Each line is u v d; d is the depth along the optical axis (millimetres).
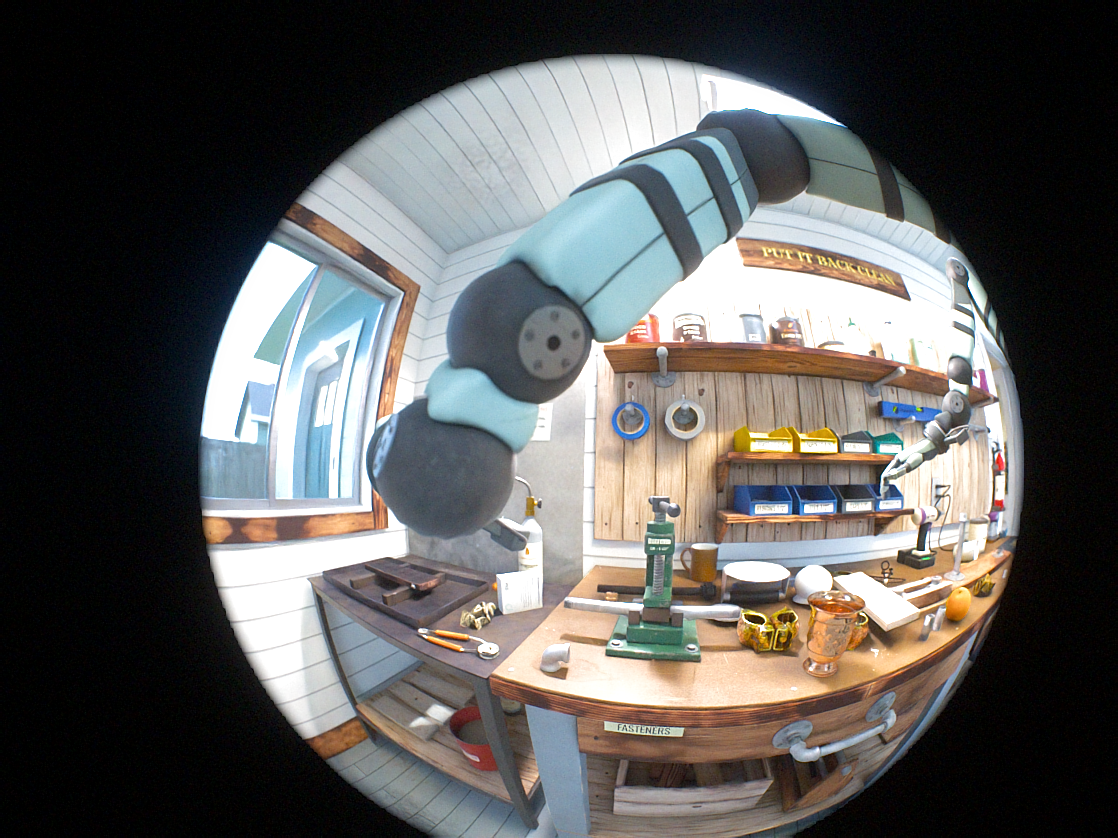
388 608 526
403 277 918
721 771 510
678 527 862
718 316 869
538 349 100
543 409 977
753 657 358
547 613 697
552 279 92
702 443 862
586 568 930
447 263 1170
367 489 908
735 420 845
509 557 975
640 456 897
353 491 891
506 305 89
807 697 237
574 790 320
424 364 1132
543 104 406
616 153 682
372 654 773
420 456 94
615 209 84
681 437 807
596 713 286
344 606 492
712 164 82
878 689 206
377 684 737
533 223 1075
